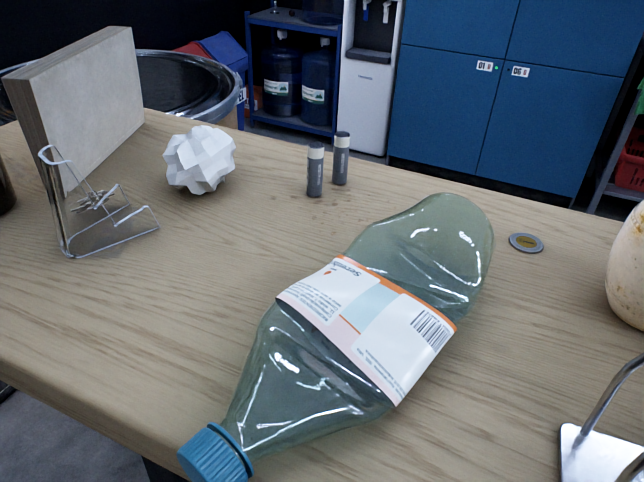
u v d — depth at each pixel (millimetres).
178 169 410
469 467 240
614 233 414
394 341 266
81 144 439
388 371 260
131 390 268
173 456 250
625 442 250
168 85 1098
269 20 2681
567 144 2251
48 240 376
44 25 1904
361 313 272
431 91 2389
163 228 395
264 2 2990
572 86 2115
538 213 435
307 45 3020
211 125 566
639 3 1867
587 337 314
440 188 465
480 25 2141
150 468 702
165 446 248
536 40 2080
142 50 1313
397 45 2455
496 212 434
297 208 427
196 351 292
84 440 1350
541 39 2071
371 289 289
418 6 2208
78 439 1352
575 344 309
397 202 441
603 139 2539
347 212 425
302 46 3038
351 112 2750
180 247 375
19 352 287
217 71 1224
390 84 2569
